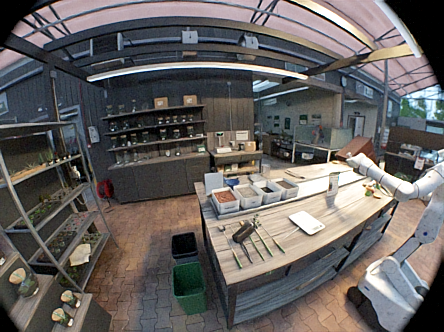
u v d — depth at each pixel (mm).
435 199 379
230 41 2520
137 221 2382
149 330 847
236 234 727
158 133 3006
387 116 4806
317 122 5092
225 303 1010
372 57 1106
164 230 2157
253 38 2161
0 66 1222
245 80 3000
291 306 966
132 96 2616
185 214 2555
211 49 1812
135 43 2151
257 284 632
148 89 2642
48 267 865
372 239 1240
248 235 745
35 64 1674
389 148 2657
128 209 2765
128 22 1005
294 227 780
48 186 1102
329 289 1006
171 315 993
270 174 1631
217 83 2907
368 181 1198
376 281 654
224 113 3174
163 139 2835
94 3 1300
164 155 3177
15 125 500
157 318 957
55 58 976
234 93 3060
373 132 4912
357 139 2855
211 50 1818
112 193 3047
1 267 378
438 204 354
